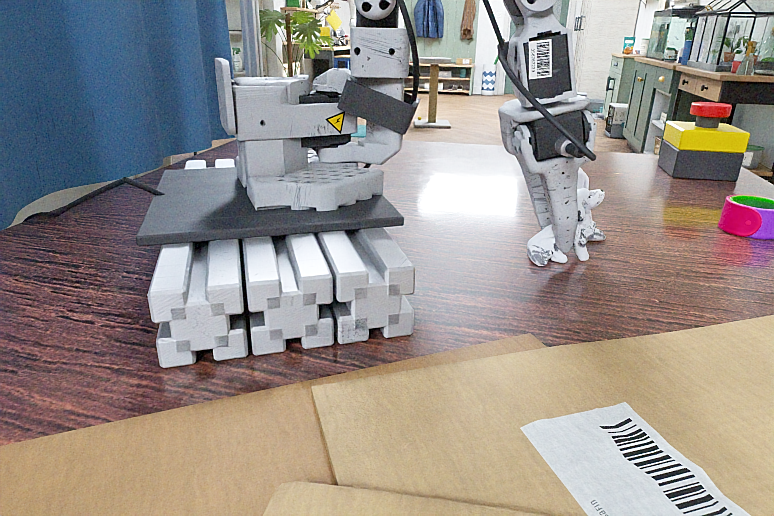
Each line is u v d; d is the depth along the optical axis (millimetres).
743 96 2754
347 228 309
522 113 326
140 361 255
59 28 479
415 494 175
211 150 694
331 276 255
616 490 178
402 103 333
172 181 378
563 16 8164
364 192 343
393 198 511
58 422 215
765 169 2896
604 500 174
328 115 340
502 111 356
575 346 262
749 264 379
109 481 183
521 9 307
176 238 284
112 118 535
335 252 279
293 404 223
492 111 6890
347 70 348
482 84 8580
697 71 3054
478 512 164
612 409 217
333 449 194
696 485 181
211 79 730
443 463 188
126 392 233
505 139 364
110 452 196
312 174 340
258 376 246
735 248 407
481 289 334
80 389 235
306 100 337
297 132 334
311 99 338
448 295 325
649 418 213
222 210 321
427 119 6157
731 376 245
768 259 388
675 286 343
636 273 361
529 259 379
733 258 388
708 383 239
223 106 326
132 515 171
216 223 299
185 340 246
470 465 188
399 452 193
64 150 509
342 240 295
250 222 302
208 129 700
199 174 398
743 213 424
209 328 247
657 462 191
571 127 327
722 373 247
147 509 173
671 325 297
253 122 321
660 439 202
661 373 244
